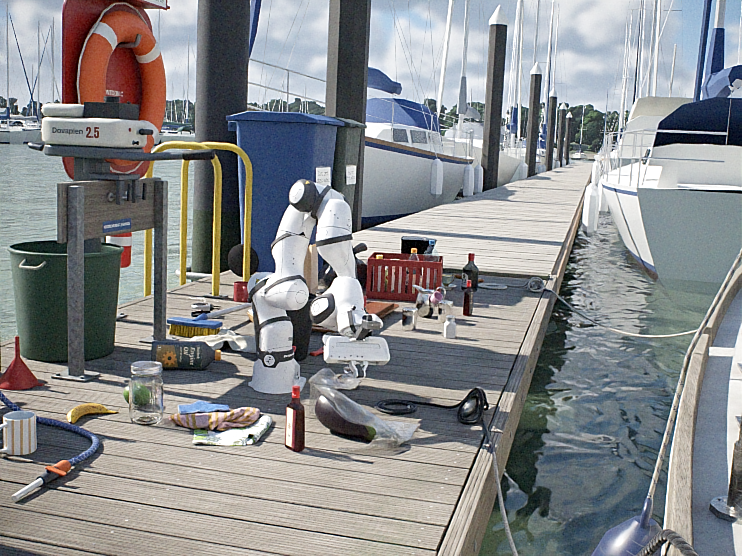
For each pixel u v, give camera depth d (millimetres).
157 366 2532
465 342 3831
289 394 2920
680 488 840
